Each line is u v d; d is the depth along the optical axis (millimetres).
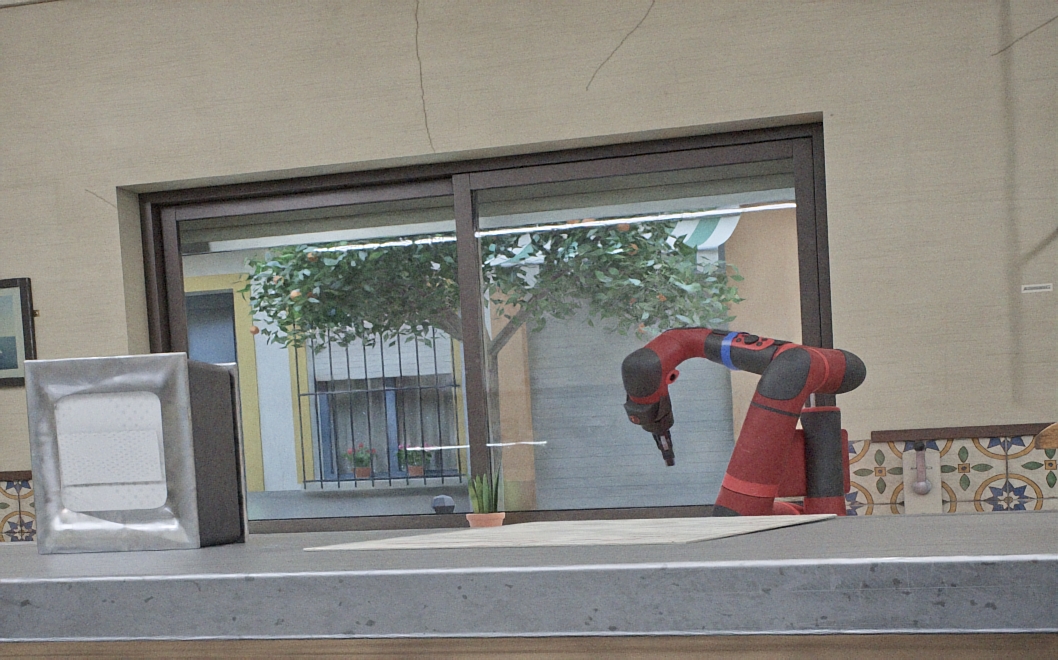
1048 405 3824
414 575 624
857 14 3905
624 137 4152
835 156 3940
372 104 4299
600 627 602
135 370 921
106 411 928
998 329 3848
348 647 830
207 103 4445
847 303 3952
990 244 3843
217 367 978
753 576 583
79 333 4613
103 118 4546
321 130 4348
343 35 4312
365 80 4300
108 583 665
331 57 4326
